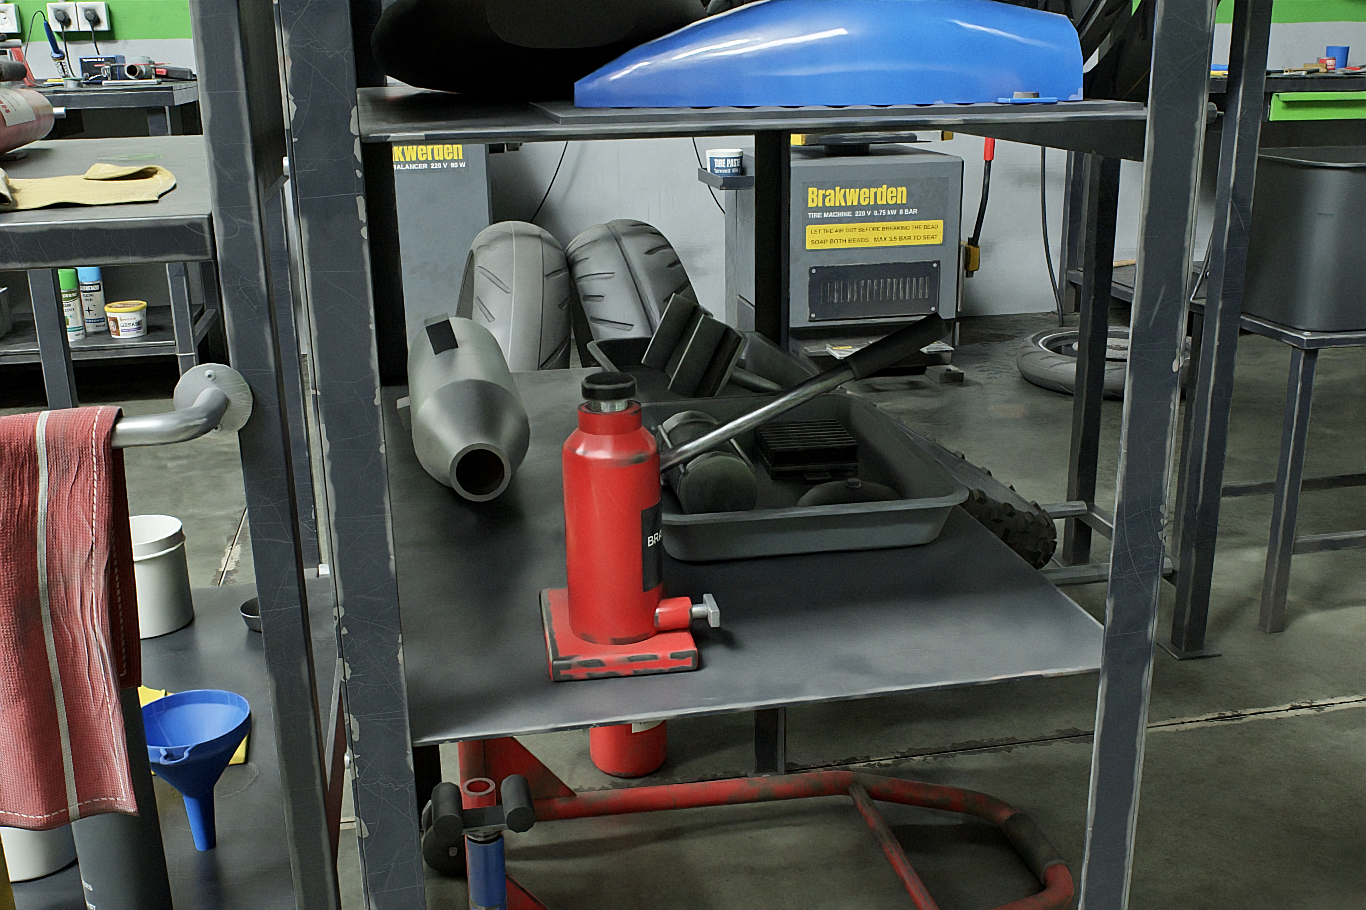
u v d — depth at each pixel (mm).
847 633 892
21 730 676
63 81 3875
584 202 4512
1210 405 2067
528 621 919
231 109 680
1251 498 2928
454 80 1014
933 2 774
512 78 998
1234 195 1971
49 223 679
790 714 2025
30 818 694
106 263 690
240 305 709
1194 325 2416
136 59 3876
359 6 1469
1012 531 1968
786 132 1578
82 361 4348
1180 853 1659
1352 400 3697
